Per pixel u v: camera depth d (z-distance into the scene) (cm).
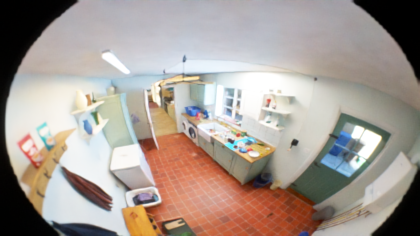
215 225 103.4
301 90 122.0
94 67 61.4
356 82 54.3
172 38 43.0
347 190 64.6
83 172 58.5
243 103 198.0
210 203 149.2
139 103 291.1
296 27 19.9
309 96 115.4
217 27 32.1
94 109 124.9
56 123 37.7
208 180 205.0
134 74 193.0
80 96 66.9
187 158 272.1
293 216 101.3
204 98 282.7
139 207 91.2
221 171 232.8
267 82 162.5
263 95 159.6
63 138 34.4
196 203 147.3
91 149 94.6
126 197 112.7
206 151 282.9
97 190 55.5
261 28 28.5
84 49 21.2
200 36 43.2
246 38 42.9
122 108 154.4
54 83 27.6
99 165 99.3
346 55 22.7
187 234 79.3
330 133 101.2
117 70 110.5
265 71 157.4
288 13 12.4
